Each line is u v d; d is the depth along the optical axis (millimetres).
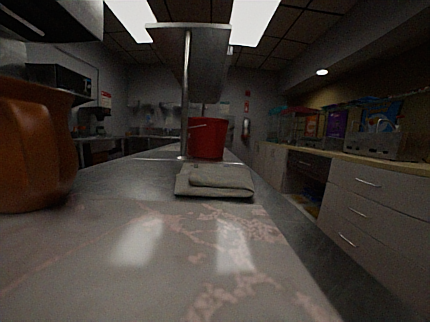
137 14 1575
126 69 3023
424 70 1665
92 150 1493
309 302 64
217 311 61
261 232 127
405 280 607
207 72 744
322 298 65
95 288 65
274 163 2354
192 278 80
